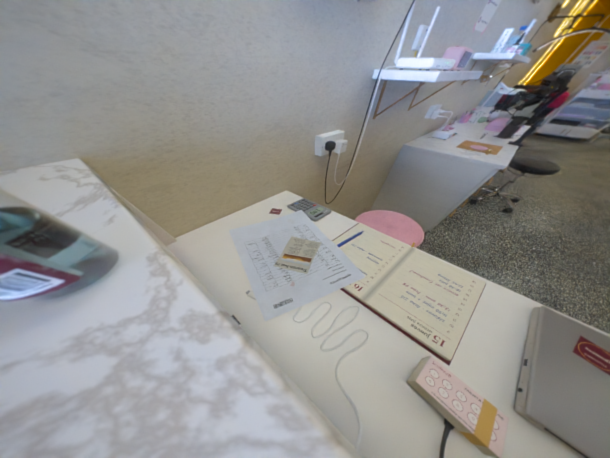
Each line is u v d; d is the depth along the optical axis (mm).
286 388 77
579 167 2619
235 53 296
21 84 193
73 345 86
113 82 233
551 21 2079
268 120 413
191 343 88
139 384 76
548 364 250
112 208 166
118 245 133
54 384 76
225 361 83
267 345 278
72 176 210
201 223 474
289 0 299
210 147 365
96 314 97
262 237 448
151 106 270
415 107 902
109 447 64
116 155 279
